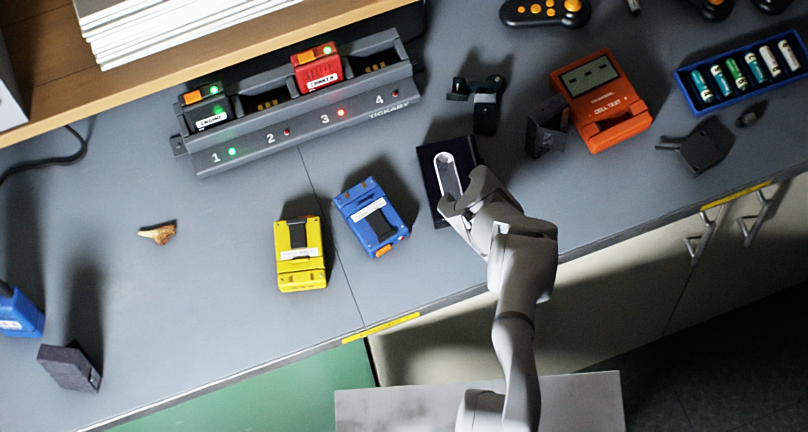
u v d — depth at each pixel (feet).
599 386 5.638
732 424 8.362
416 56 6.147
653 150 5.914
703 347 8.573
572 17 6.091
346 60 5.956
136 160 6.029
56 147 6.079
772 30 6.124
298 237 5.730
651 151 5.912
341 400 5.675
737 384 8.463
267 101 6.007
